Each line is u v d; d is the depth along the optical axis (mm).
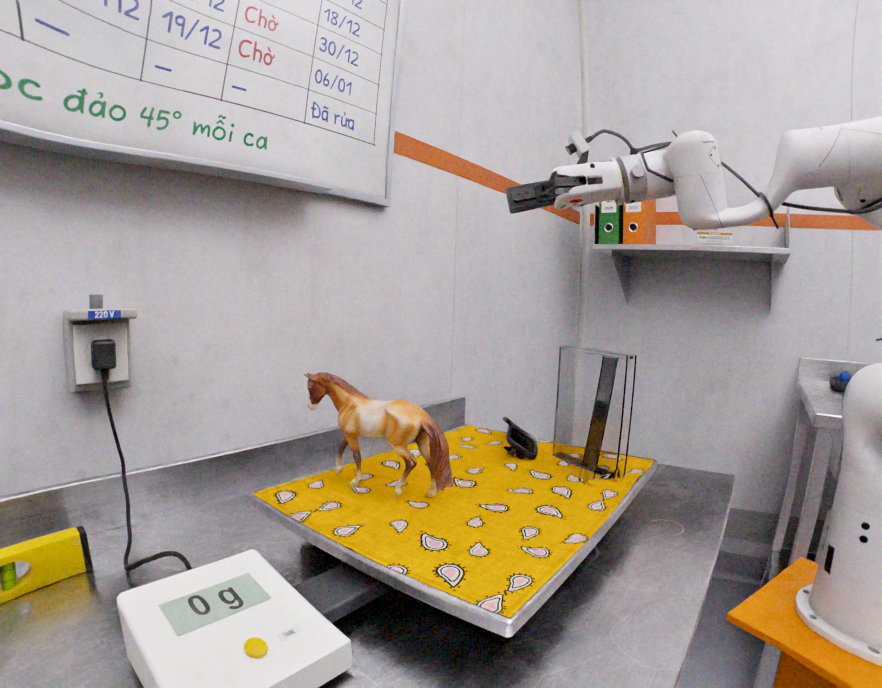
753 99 1579
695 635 1369
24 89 460
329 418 992
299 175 857
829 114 1416
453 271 1313
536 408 1814
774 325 1621
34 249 498
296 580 507
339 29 877
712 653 1261
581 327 2099
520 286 1633
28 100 464
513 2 1474
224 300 773
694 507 733
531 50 1600
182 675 270
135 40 553
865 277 1396
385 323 1112
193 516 627
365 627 433
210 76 668
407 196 1136
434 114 1188
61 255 529
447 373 1327
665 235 1859
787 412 1597
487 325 1478
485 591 398
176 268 691
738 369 1714
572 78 1921
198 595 350
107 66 529
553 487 655
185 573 370
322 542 486
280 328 876
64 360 543
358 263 1027
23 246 486
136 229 624
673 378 1873
